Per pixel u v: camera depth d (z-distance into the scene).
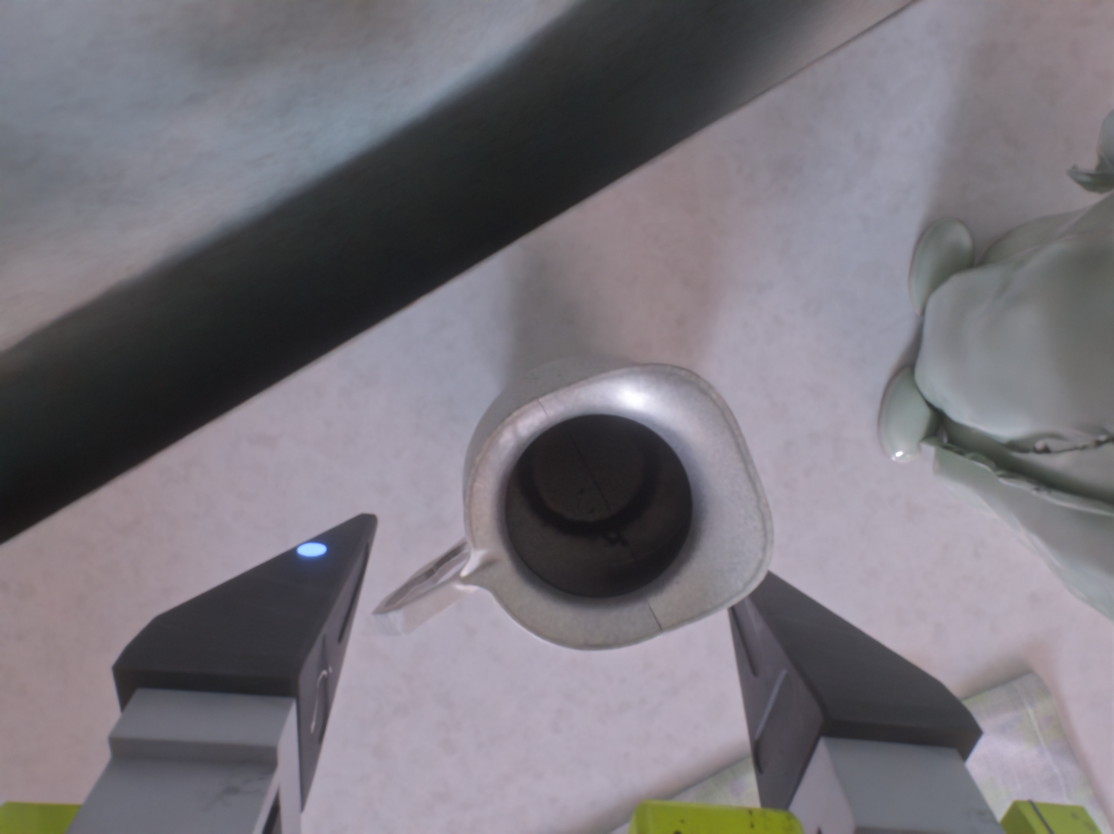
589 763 0.207
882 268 0.194
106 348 0.257
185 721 0.101
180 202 0.182
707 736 0.207
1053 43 0.189
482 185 0.333
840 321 0.195
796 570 0.202
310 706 0.116
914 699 0.118
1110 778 0.210
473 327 0.194
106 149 0.143
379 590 0.201
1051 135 0.191
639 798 0.208
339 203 0.247
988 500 0.165
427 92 0.201
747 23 0.326
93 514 0.198
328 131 0.190
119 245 0.186
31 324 0.203
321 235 0.270
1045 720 0.204
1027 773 0.207
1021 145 0.191
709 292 0.194
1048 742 0.205
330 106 0.177
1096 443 0.129
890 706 0.115
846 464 0.199
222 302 0.281
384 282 0.420
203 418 0.525
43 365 0.239
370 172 0.236
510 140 0.290
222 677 0.104
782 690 0.130
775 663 0.132
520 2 0.182
